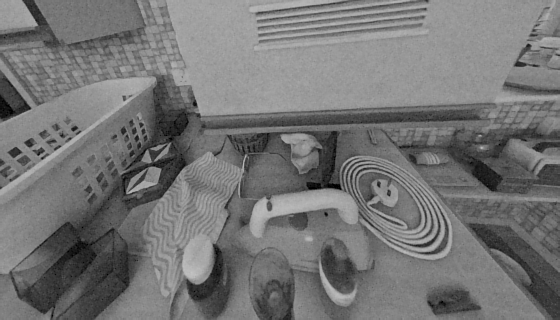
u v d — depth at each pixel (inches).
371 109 12.28
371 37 10.34
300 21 10.29
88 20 18.42
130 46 28.48
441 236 13.32
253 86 12.50
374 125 12.59
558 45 25.96
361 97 12.15
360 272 12.26
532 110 27.34
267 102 12.97
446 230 13.77
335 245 8.83
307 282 12.11
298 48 11.09
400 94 11.82
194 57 11.94
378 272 12.18
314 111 12.82
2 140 19.17
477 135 26.79
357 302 11.17
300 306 11.26
